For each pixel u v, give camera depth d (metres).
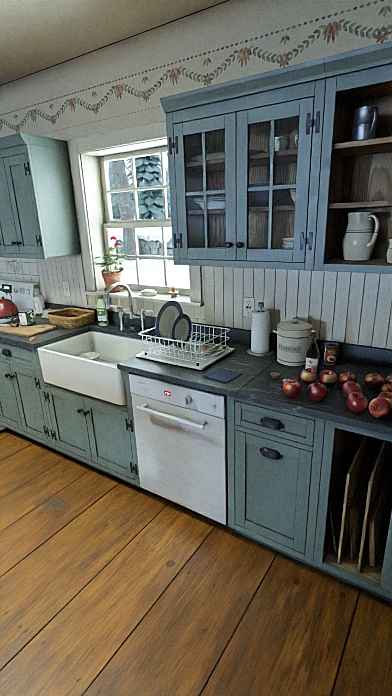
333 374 1.686
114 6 1.857
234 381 1.801
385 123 1.628
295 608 1.691
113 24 2.026
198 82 2.032
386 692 1.384
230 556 1.961
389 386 1.539
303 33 1.710
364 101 1.646
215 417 1.836
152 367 2.007
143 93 2.227
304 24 1.698
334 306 1.972
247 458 1.823
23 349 2.612
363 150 1.574
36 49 2.284
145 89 2.213
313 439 1.598
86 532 2.144
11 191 2.631
